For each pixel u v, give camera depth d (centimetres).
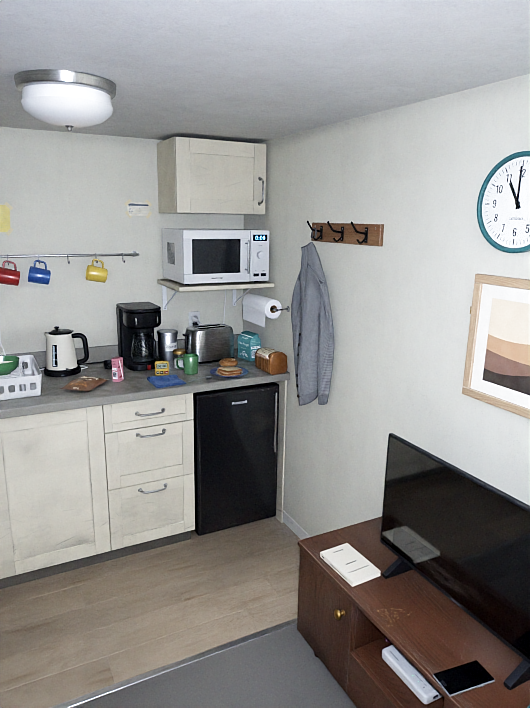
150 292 304.0
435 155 182.1
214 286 275.4
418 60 138.3
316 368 250.6
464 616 167.9
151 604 242.1
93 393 245.5
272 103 192.6
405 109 192.5
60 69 152.3
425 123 184.7
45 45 131.0
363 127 214.0
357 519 244.2
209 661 211.5
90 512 255.0
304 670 208.0
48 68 151.5
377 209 211.3
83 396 241.2
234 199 281.2
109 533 261.1
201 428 273.1
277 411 291.9
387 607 171.2
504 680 143.1
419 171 189.4
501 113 158.0
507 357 162.6
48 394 243.1
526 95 150.4
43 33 122.4
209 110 207.0
